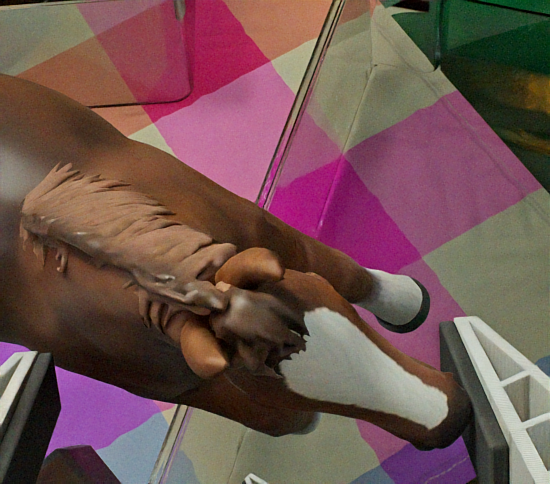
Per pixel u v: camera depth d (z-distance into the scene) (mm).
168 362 137
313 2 605
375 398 111
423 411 113
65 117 147
